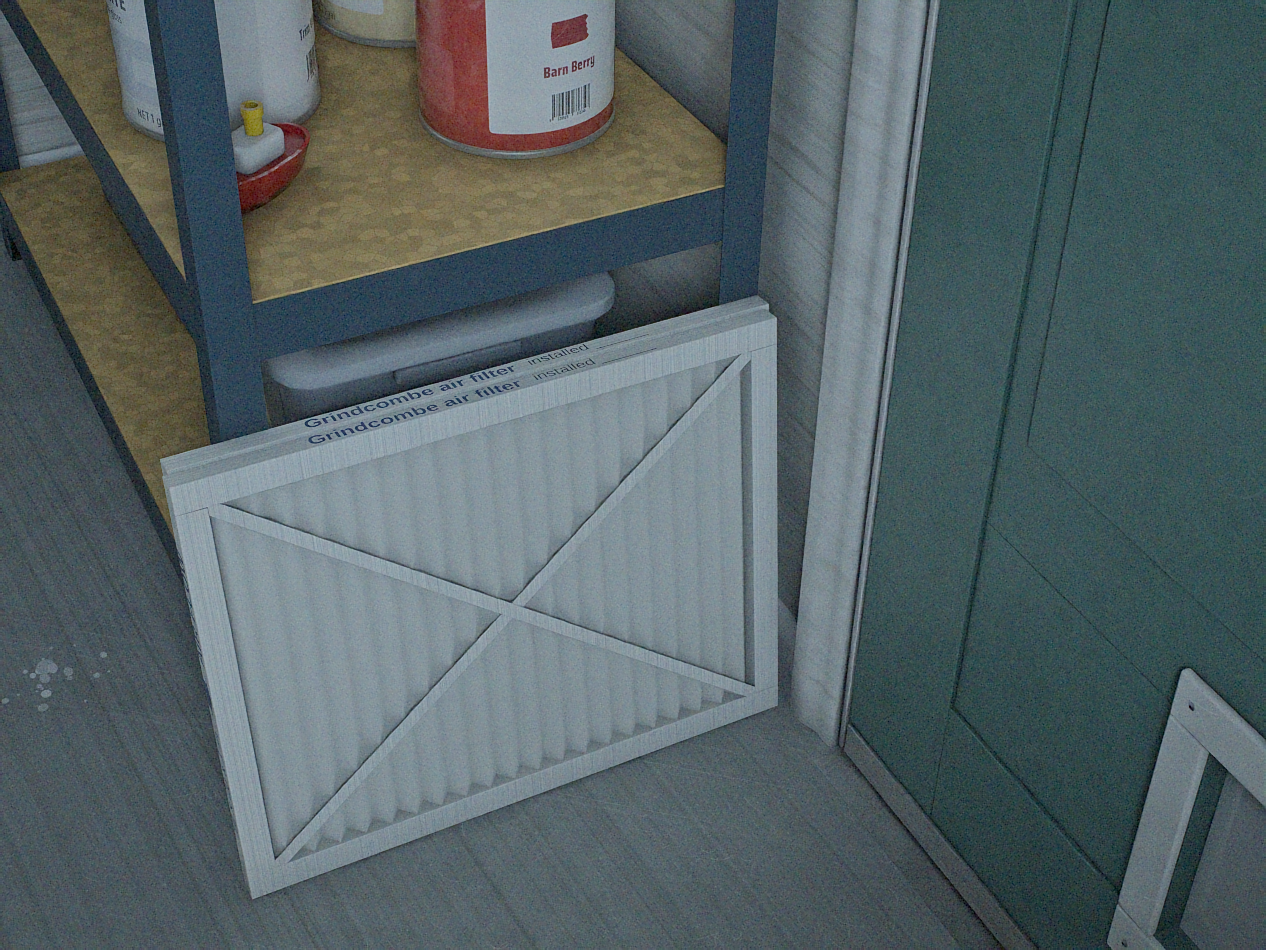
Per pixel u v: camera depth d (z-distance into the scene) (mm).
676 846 1592
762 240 1552
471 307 1564
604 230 1432
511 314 1549
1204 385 1108
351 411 1405
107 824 1599
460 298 1405
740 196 1474
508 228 1407
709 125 1581
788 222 1504
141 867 1564
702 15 1538
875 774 1627
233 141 1403
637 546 1566
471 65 1445
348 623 1471
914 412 1411
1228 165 1040
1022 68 1180
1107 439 1207
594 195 1447
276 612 1428
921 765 1555
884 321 1402
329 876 1560
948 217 1299
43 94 2286
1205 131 1049
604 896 1549
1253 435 1082
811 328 1518
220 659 1416
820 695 1669
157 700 1713
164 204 1424
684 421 1519
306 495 1394
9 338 2156
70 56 1612
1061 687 1341
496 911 1535
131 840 1586
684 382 1507
